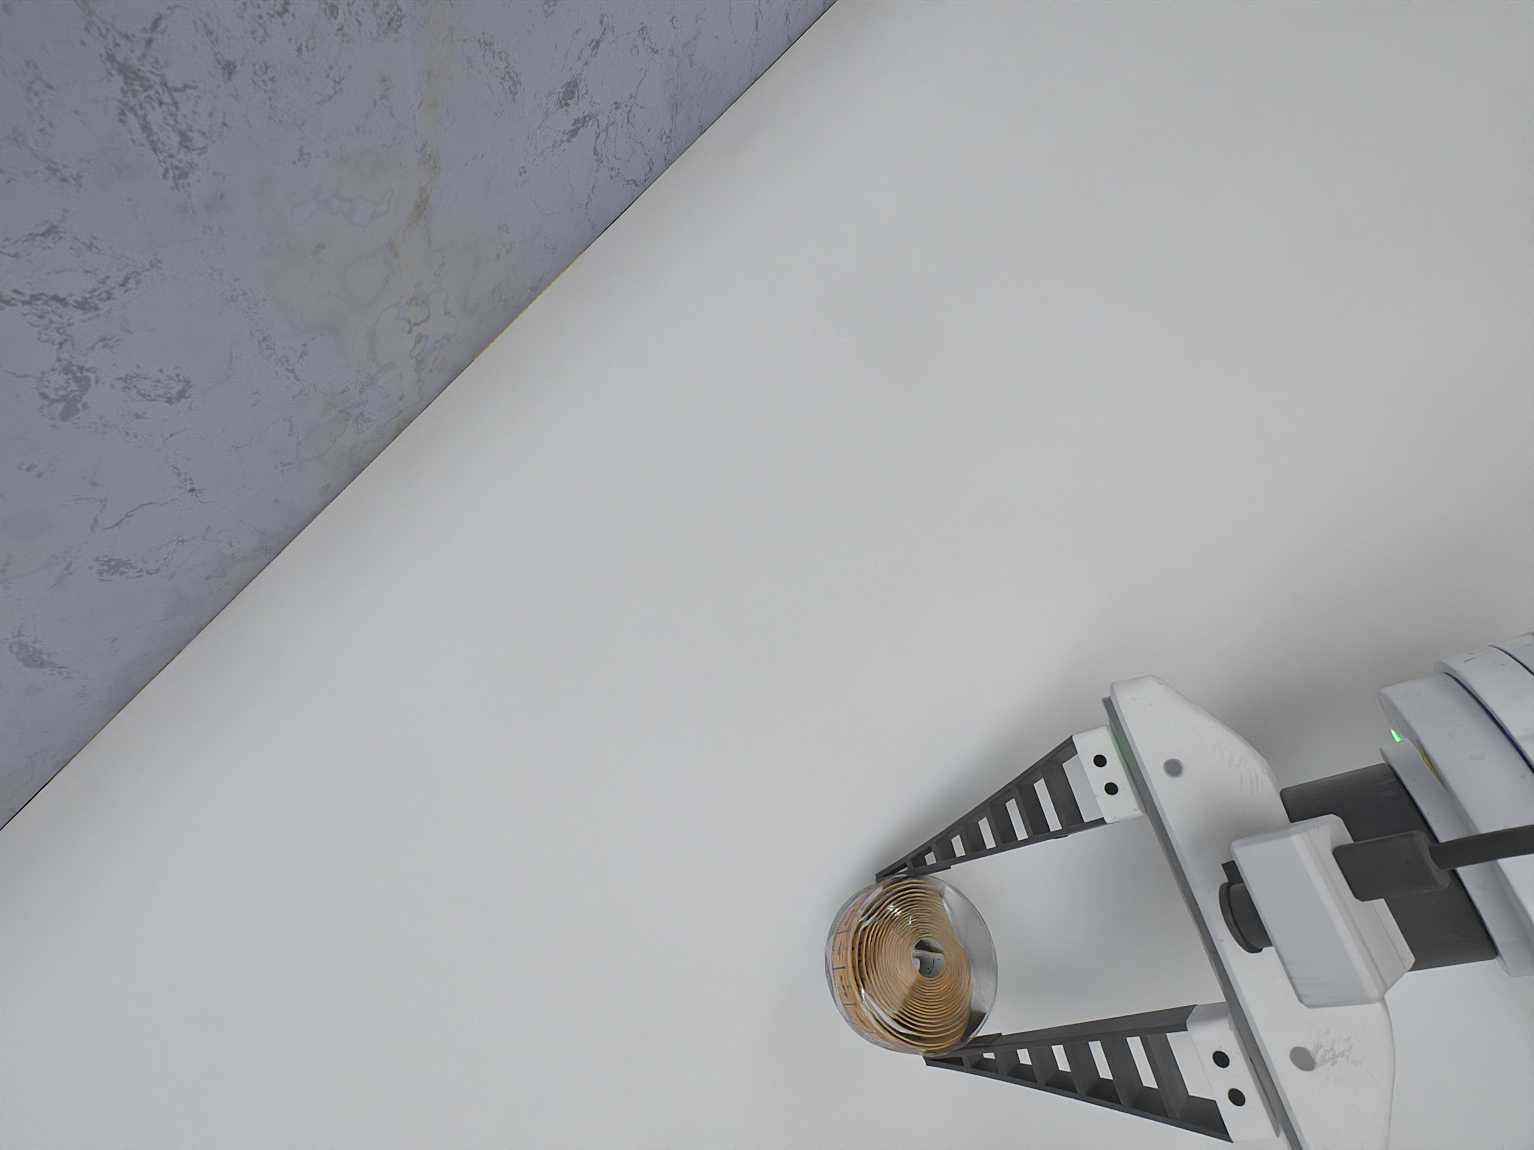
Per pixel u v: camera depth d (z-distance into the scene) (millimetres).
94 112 233
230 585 385
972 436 423
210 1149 313
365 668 379
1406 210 477
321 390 362
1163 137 496
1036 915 344
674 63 436
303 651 382
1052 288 456
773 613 389
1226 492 413
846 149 491
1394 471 417
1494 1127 318
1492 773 182
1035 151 491
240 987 333
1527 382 436
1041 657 382
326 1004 331
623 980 334
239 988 333
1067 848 353
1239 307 452
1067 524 406
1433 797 199
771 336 444
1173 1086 237
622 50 397
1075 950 339
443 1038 327
